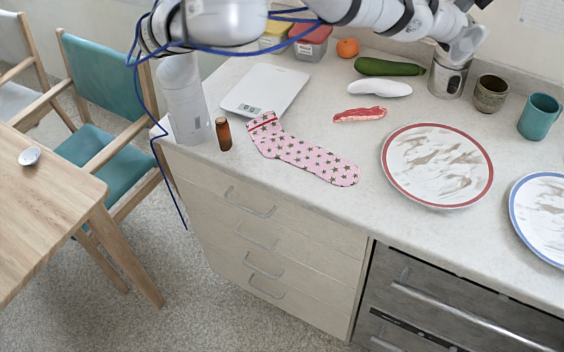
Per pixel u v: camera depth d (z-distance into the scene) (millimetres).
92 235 1406
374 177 900
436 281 884
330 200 865
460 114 1023
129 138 1371
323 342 1533
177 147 1003
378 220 826
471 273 744
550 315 753
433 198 839
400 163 912
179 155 1073
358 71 1122
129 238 1882
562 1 860
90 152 1622
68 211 1049
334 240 962
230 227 1226
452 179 880
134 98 1417
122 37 1910
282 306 1497
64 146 1663
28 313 1632
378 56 1203
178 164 1114
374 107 1037
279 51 1212
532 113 904
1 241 990
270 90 1087
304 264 1139
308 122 1025
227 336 1564
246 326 1589
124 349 1532
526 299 709
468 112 1027
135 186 2090
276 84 1102
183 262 1790
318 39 1114
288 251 1133
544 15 907
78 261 1805
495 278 725
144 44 737
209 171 1046
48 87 1911
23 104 1886
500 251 761
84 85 1562
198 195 1186
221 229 1274
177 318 1618
